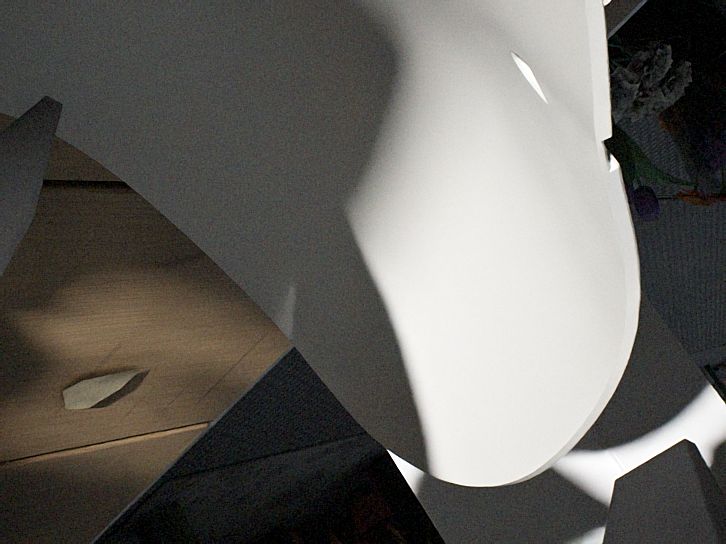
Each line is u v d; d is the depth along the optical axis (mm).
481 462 165
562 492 273
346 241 177
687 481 127
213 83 173
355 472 4811
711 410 276
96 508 476
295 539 5025
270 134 174
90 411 395
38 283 310
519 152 133
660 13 1876
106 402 396
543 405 148
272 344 433
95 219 300
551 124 114
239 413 3480
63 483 435
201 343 398
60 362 354
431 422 178
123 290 338
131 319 356
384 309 179
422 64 141
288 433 3890
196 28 167
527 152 130
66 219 292
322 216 178
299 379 3517
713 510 124
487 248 152
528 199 137
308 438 4056
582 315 135
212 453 3645
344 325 187
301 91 164
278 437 3868
